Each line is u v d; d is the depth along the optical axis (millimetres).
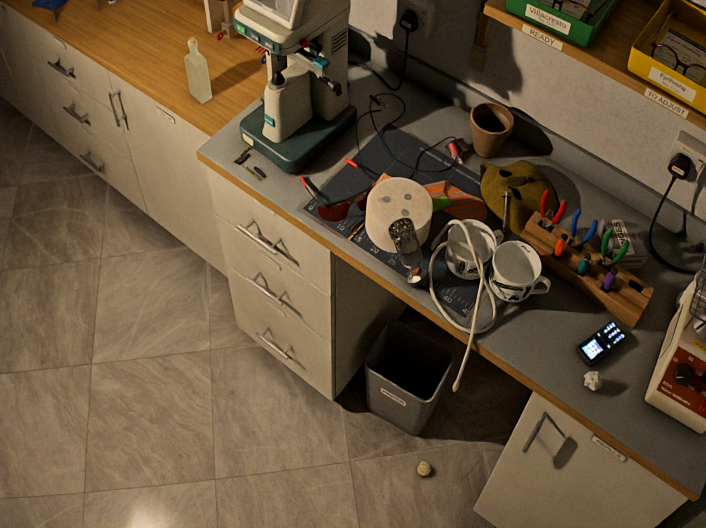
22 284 2480
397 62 1803
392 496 2046
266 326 2112
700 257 1482
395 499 2041
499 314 1384
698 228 1463
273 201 1554
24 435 2121
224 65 1977
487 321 1374
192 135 1924
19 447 2095
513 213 1506
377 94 1769
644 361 1321
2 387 2221
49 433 2131
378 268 1448
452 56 1683
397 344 2169
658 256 1474
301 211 1537
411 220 1355
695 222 1460
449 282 1429
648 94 1087
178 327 2387
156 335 2365
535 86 1567
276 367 2303
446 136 1691
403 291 1416
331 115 1637
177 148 2043
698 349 1181
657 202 1504
